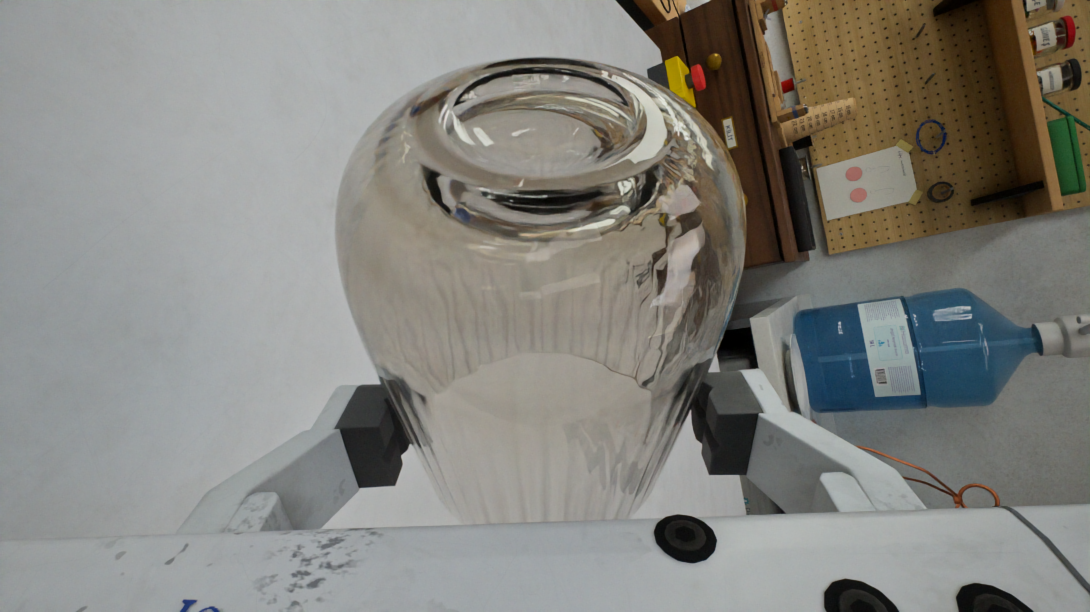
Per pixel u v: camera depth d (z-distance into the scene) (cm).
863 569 6.2
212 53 23.3
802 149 142.7
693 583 6.2
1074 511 6.9
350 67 30.1
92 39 19.5
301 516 9.9
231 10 24.4
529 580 6.3
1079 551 6.3
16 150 17.2
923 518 6.9
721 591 6.1
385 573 6.5
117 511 17.9
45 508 16.4
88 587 6.5
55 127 18.1
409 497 28.7
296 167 26.0
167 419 19.5
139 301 19.4
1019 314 121.6
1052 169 101.6
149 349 19.4
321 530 7.3
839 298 140.9
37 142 17.6
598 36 66.8
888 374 110.4
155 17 21.5
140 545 7.1
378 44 32.4
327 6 29.4
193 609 6.2
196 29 22.9
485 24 43.7
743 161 109.4
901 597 5.9
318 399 25.0
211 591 6.4
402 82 33.7
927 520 6.9
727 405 10.4
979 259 124.7
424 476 29.8
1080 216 114.9
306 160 26.6
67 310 17.6
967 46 120.9
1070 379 117.9
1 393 15.9
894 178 130.1
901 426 135.7
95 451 17.6
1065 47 105.5
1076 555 6.3
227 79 23.7
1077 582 6.0
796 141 135.2
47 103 18.0
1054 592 5.9
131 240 19.5
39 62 18.0
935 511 7.1
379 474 11.0
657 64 82.4
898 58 127.9
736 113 109.4
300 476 9.7
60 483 16.7
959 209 124.0
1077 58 111.5
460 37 40.2
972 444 128.2
